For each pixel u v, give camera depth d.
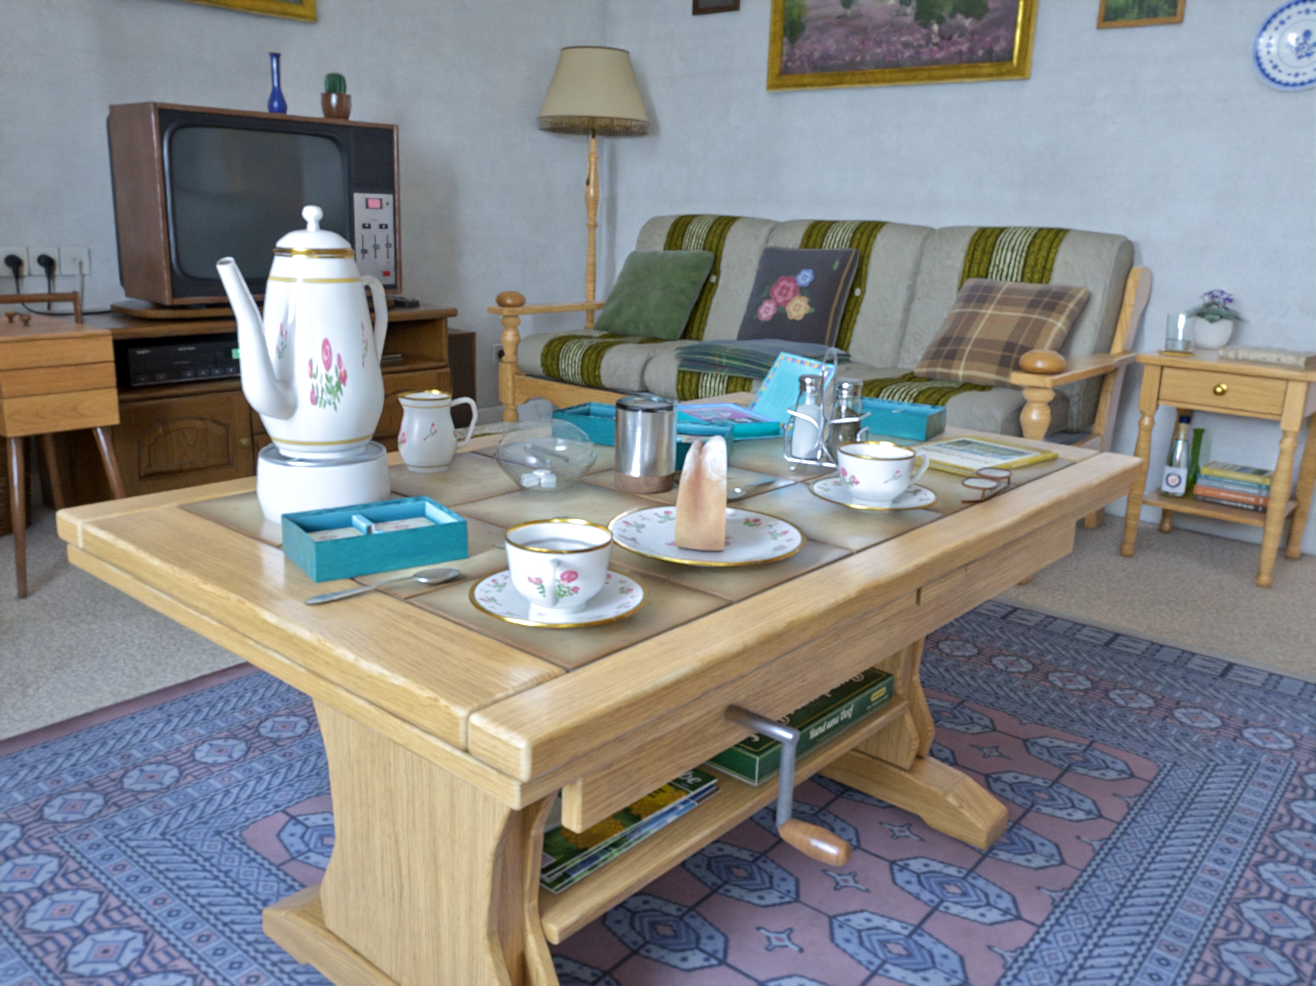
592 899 1.122
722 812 1.293
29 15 2.889
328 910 1.228
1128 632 2.440
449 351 3.805
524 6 4.125
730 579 0.987
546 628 0.859
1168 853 1.578
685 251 3.929
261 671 2.075
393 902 1.131
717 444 1.040
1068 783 1.765
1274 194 3.006
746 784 1.357
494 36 4.046
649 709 0.767
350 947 1.210
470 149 4.060
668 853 1.207
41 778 1.674
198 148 2.812
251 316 1.003
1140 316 3.289
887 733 1.648
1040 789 1.743
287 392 1.051
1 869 1.448
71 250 3.067
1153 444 3.326
